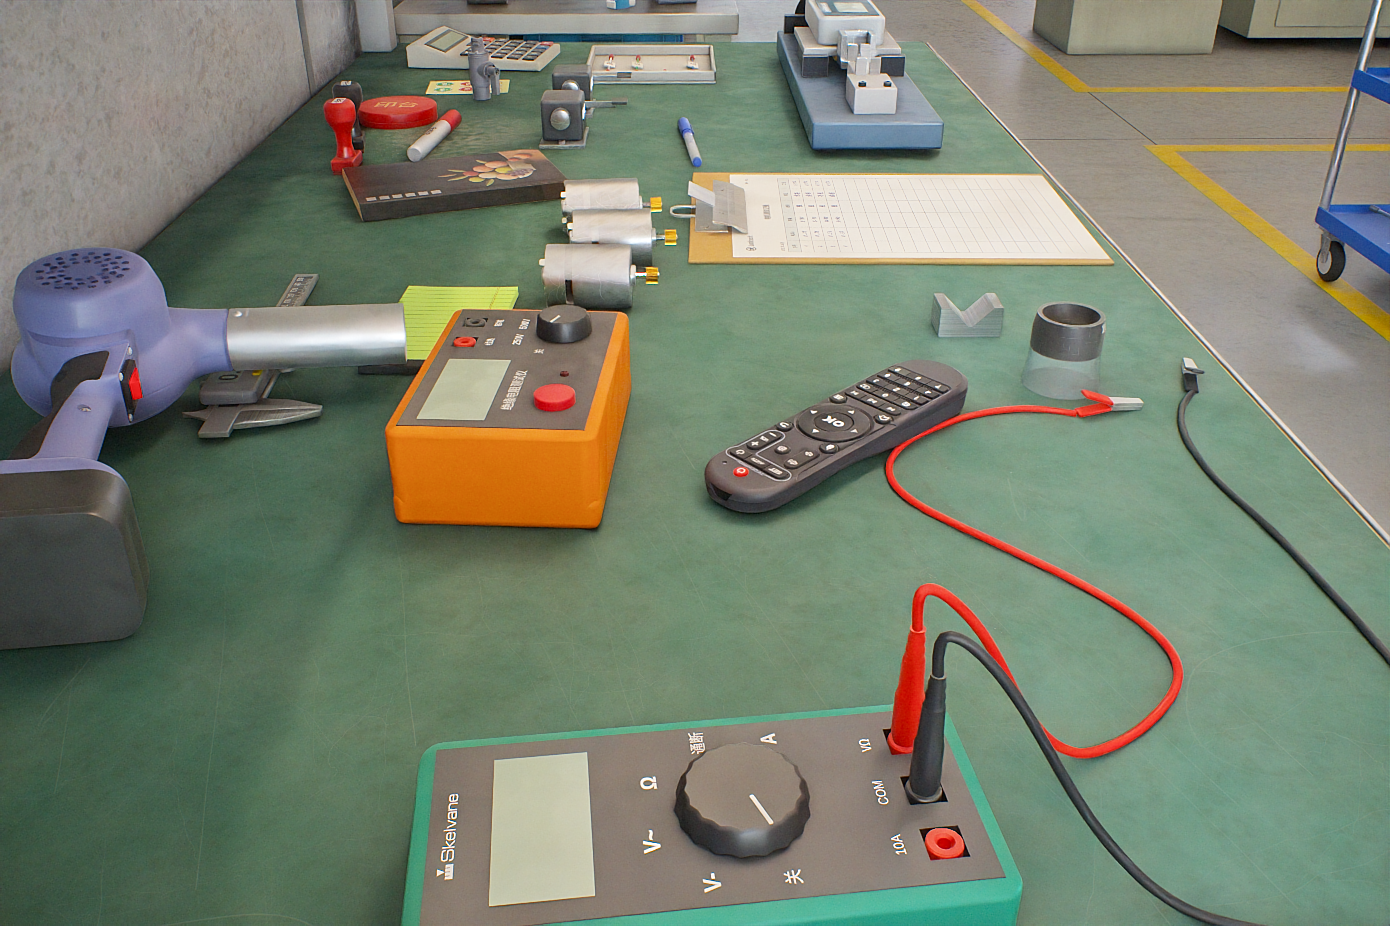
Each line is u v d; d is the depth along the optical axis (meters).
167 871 0.394
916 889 0.344
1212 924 0.374
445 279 0.856
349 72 1.449
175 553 0.555
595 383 0.592
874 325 0.786
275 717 0.459
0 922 0.377
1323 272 2.960
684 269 0.875
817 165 1.108
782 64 1.431
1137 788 0.427
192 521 0.579
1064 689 0.474
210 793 0.425
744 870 0.349
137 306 0.610
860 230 0.940
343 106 1.056
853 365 0.733
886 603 0.523
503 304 0.801
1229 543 0.564
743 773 0.371
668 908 0.337
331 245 0.918
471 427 0.552
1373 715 0.461
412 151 1.108
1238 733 0.452
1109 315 0.801
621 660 0.489
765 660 0.489
